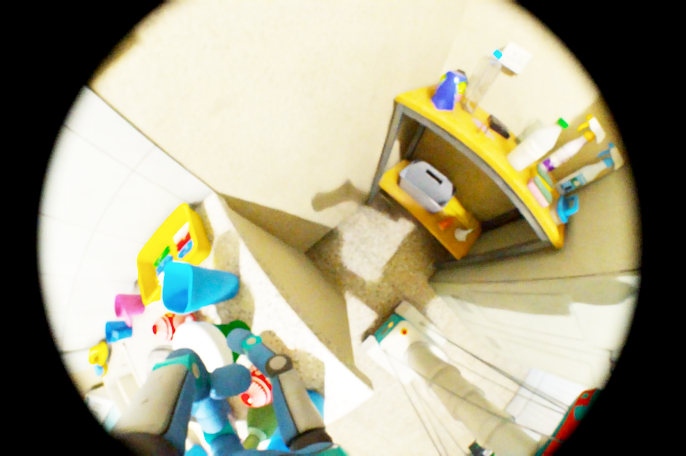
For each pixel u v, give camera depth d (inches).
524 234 17.54
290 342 7.59
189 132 6.07
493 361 31.78
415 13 5.29
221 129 7.56
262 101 7.94
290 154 14.11
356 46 7.47
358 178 30.51
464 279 25.88
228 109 6.82
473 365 32.24
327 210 32.30
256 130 9.57
